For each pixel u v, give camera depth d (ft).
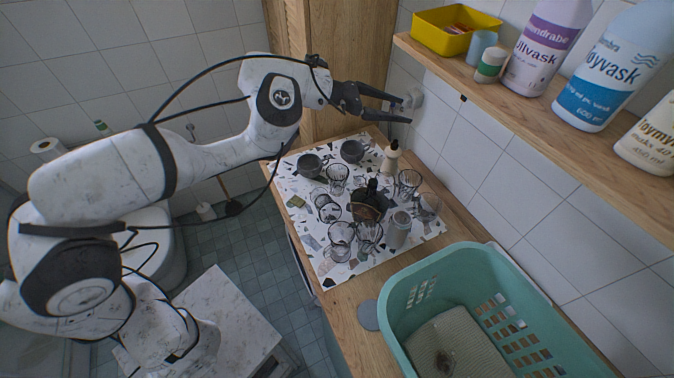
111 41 3.874
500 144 2.723
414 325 2.603
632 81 1.371
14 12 3.287
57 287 1.126
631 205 1.313
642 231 1.934
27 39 3.493
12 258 1.198
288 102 1.656
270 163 3.893
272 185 3.655
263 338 3.031
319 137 4.311
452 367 2.320
